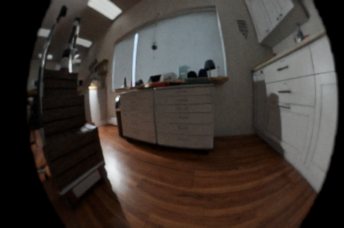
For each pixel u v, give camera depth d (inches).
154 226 9.42
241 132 48.45
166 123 38.94
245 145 36.82
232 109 50.00
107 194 12.83
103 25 72.49
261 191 11.95
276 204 5.62
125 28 68.76
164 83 38.05
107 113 80.66
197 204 15.24
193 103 35.57
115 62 77.61
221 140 47.39
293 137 12.61
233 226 7.49
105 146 36.94
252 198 11.69
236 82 48.41
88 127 16.86
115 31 73.71
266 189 11.47
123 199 13.78
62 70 11.05
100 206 8.28
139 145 44.89
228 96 50.26
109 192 13.79
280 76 20.24
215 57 53.77
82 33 57.32
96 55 88.06
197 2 49.97
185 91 35.03
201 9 51.43
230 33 46.64
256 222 5.50
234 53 47.31
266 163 20.23
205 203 15.17
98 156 16.82
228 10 44.73
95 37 84.13
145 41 66.25
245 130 47.67
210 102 33.94
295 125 12.37
